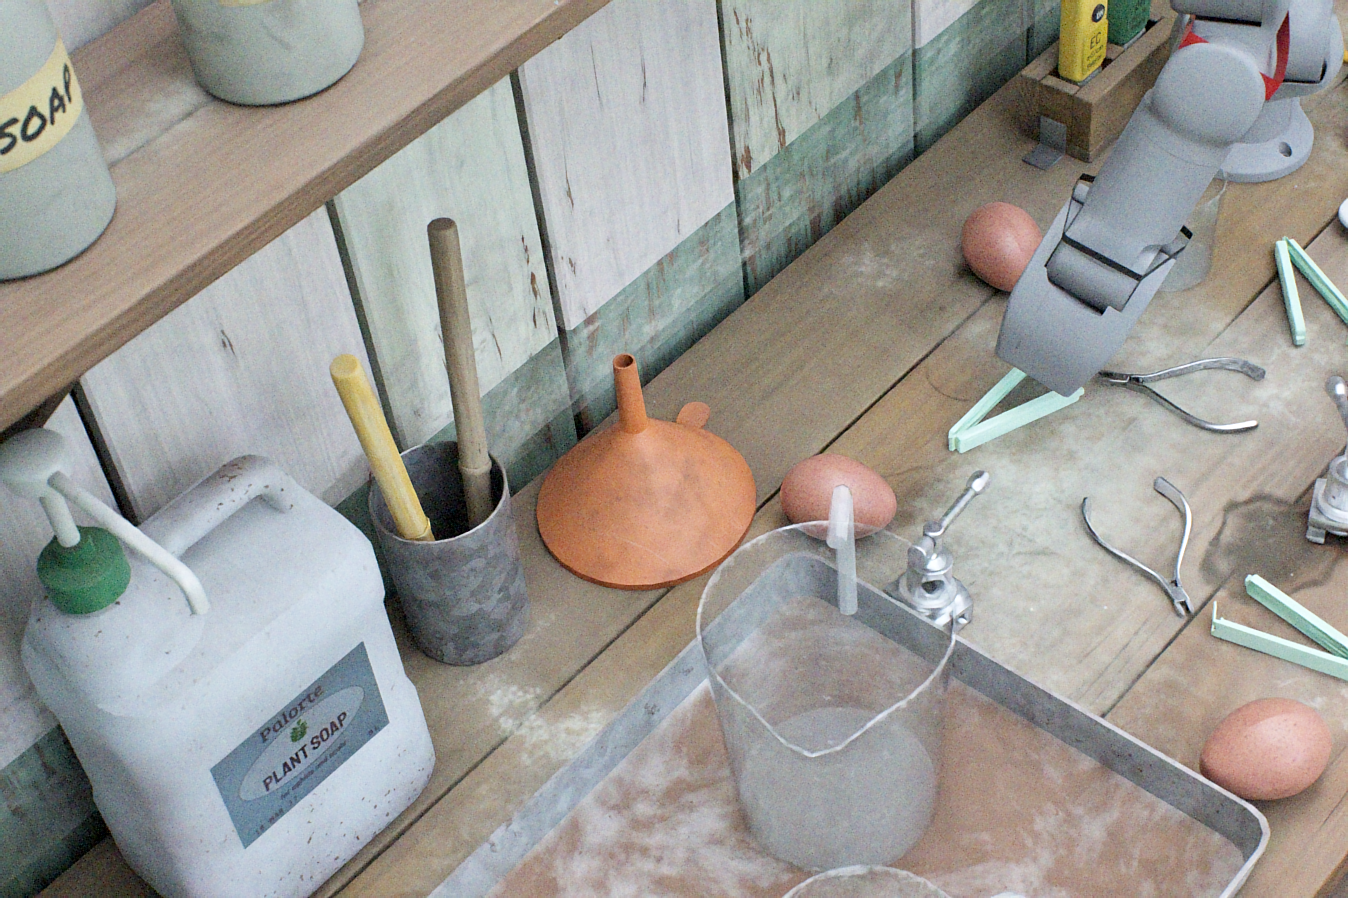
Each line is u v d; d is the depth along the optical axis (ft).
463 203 4.438
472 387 4.307
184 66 3.434
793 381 5.121
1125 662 4.441
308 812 4.078
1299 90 5.281
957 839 4.171
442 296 4.166
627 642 4.615
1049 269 4.619
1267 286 5.204
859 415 5.028
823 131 5.361
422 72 3.355
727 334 5.260
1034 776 4.254
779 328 5.256
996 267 5.144
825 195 5.506
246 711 3.794
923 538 4.369
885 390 5.073
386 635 4.054
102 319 3.020
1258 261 5.243
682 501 4.703
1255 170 5.422
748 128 5.103
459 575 4.381
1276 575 4.557
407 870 4.267
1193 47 4.237
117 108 3.372
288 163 3.227
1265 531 4.641
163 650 3.675
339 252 4.286
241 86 3.296
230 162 3.244
